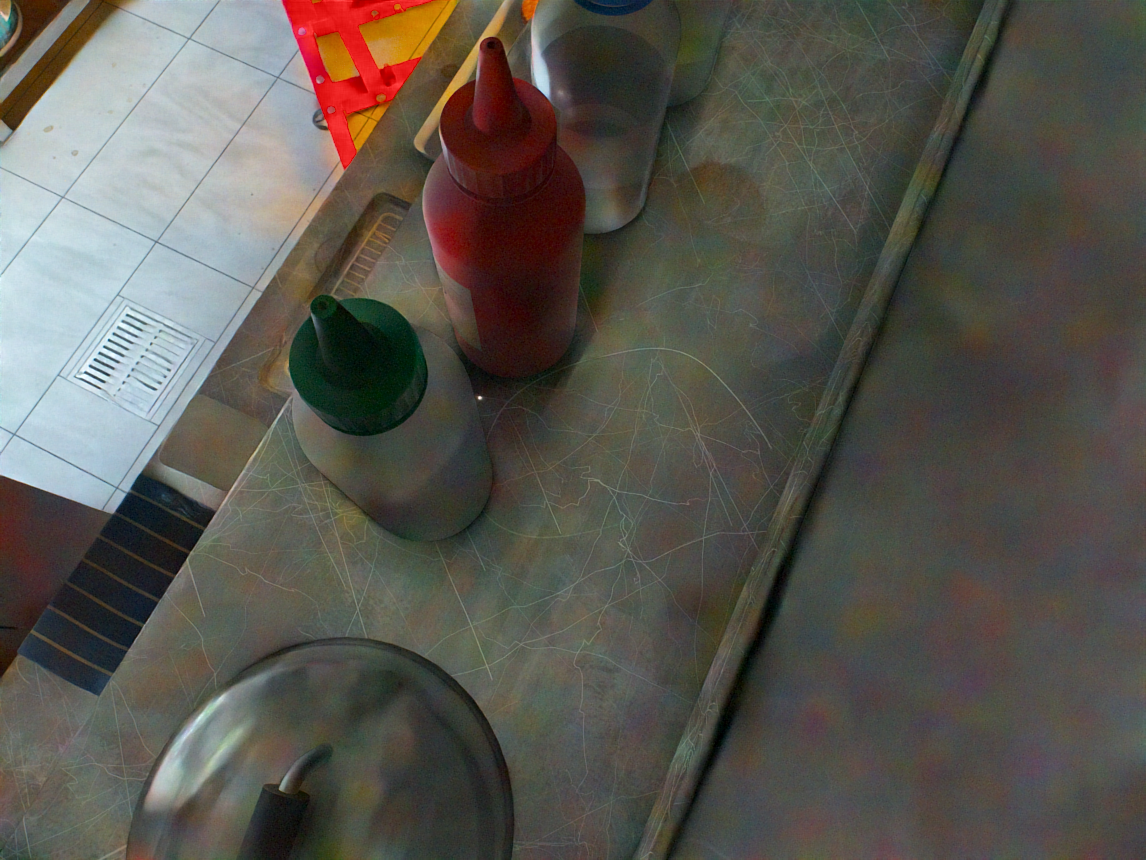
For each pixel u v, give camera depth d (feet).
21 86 7.319
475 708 1.242
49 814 1.191
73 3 7.158
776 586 1.193
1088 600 0.462
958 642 0.589
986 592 0.583
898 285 1.389
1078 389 0.589
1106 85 0.829
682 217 1.527
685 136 1.583
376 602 1.296
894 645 0.698
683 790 1.102
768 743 0.912
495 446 1.380
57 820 1.189
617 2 1.031
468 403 0.964
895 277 1.351
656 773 1.227
